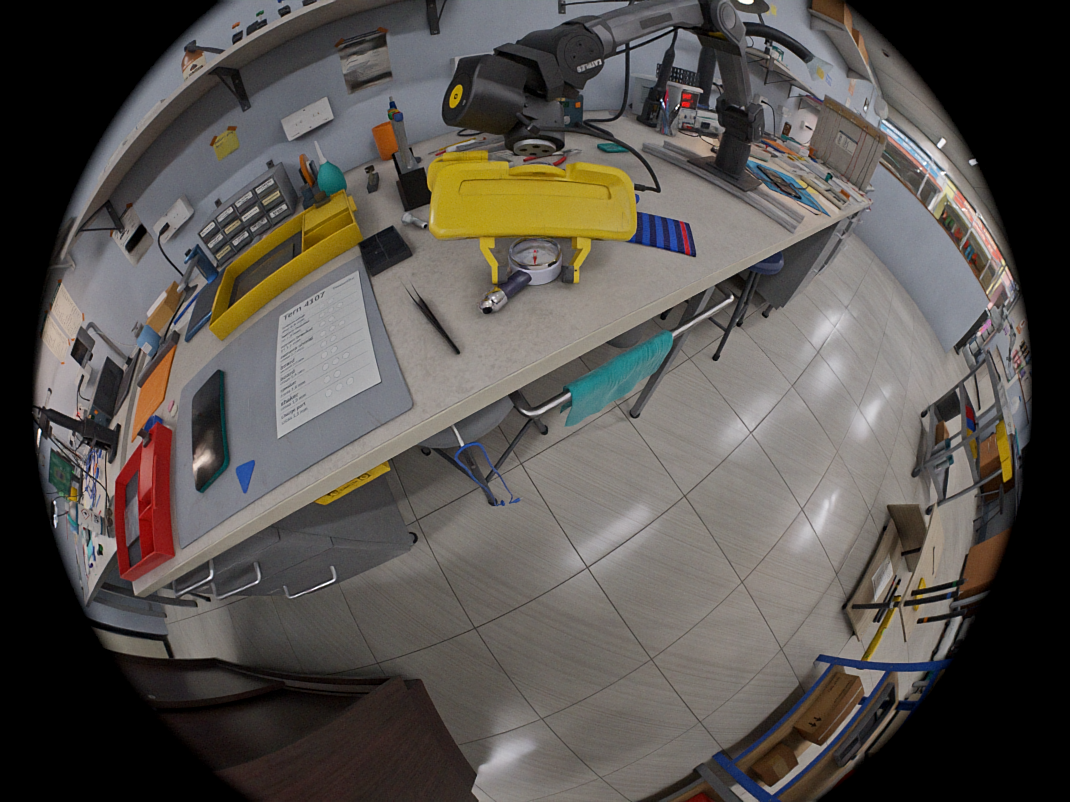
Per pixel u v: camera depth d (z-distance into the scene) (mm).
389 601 788
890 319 1330
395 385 256
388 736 338
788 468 926
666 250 337
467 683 657
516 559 862
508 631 750
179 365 304
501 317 290
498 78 160
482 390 254
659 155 505
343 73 352
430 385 258
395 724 393
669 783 343
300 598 757
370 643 706
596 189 251
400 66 414
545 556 863
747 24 261
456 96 173
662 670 645
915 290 1432
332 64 313
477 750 510
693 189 433
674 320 1273
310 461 223
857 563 664
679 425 1044
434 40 385
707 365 1159
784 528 820
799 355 1171
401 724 410
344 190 425
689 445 1006
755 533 831
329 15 159
